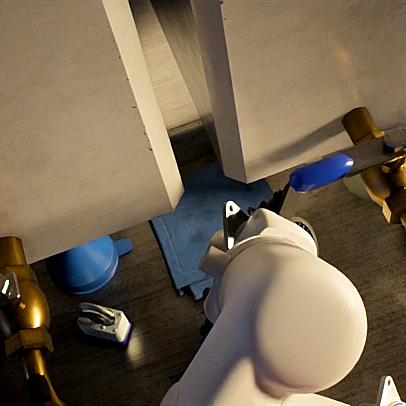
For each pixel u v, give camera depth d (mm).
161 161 456
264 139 469
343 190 927
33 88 365
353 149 427
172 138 921
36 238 476
